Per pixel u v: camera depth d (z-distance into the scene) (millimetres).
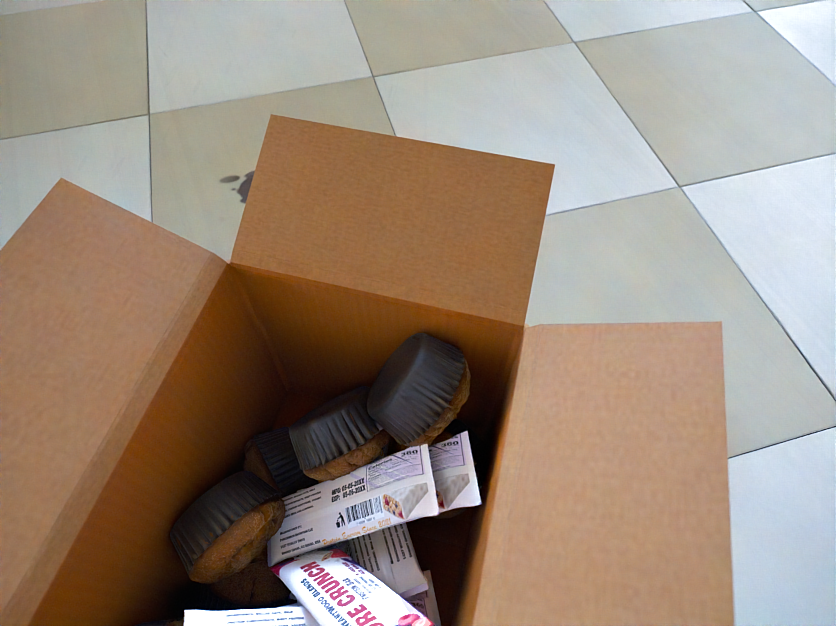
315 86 761
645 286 580
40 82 765
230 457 416
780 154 686
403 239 335
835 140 699
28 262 288
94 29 833
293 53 800
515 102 740
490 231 329
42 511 255
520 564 243
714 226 624
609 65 784
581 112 729
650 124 716
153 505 322
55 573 252
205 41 817
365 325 371
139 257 317
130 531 304
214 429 379
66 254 298
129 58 794
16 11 860
